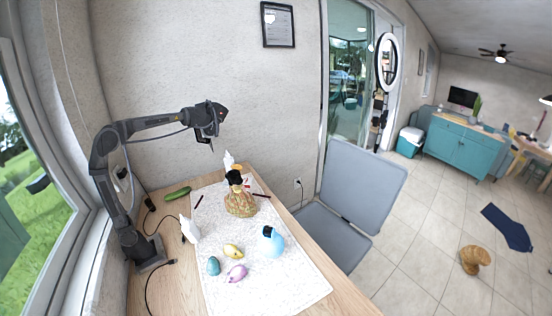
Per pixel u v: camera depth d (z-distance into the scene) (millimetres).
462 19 930
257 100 856
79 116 274
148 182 698
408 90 1981
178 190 645
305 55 877
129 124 278
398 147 2231
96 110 373
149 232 462
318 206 939
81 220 253
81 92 281
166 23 459
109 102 457
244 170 827
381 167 576
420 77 2194
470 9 659
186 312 248
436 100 3633
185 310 252
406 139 2057
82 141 283
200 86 672
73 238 197
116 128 247
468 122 1330
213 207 596
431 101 3548
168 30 479
